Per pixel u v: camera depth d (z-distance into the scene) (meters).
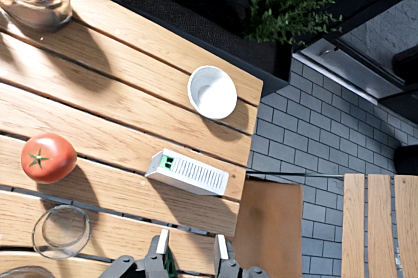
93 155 0.383
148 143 0.424
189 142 0.459
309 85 1.723
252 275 0.178
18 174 0.336
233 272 0.179
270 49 1.107
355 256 0.676
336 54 1.646
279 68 1.114
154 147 0.428
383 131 2.061
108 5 0.430
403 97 1.956
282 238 0.801
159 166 0.337
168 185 0.428
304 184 1.554
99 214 0.374
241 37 1.037
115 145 0.400
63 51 0.386
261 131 1.467
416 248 0.618
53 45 0.380
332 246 1.582
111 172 0.391
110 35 0.427
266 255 0.763
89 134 0.385
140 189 0.407
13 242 0.324
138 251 0.390
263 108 1.502
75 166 0.369
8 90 0.346
